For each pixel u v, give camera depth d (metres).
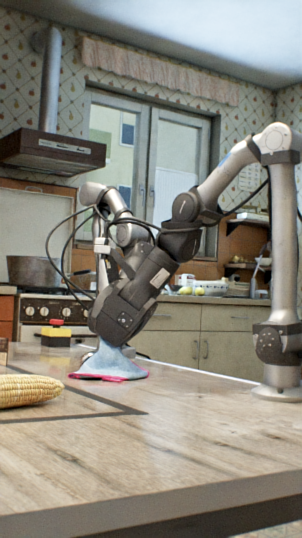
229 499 0.573
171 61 4.191
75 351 1.719
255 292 3.921
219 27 3.665
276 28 3.629
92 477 0.560
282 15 3.454
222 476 0.584
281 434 0.781
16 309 2.999
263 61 4.158
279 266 1.079
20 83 3.591
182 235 1.213
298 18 3.478
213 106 4.394
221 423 0.834
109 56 3.840
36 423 0.774
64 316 3.107
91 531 0.494
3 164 3.440
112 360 1.237
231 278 4.434
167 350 3.463
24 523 0.462
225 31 3.717
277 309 1.076
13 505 0.475
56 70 3.444
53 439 0.696
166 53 4.117
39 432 0.726
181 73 4.141
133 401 0.972
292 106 4.577
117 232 1.556
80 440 0.699
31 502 0.484
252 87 4.604
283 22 3.543
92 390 1.059
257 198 4.627
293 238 1.082
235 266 4.318
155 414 0.875
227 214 1.223
